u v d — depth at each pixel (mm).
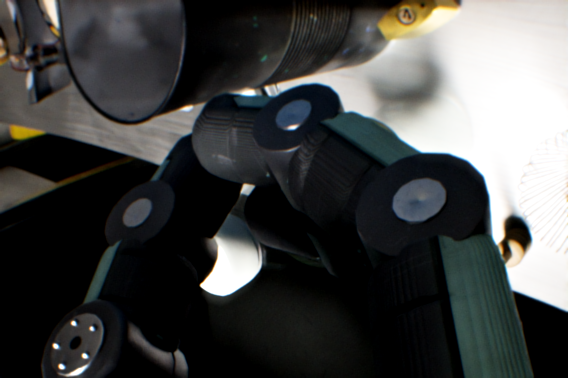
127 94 253
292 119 107
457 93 318
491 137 320
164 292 130
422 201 84
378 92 351
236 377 2354
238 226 205
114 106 244
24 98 640
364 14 270
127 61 260
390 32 263
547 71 271
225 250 198
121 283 127
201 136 123
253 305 1988
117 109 243
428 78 324
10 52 603
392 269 81
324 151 99
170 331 131
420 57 318
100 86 247
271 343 2047
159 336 129
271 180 119
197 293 2185
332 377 1921
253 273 214
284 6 218
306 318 1835
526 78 282
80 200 1319
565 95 272
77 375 117
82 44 237
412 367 73
